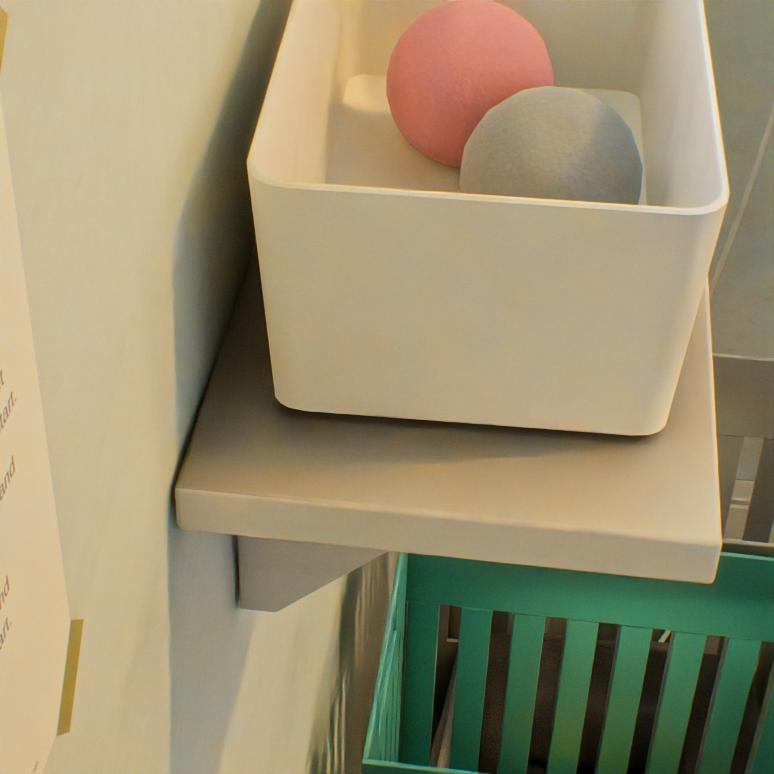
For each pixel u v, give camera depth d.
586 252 0.512
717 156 0.524
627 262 0.513
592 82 0.741
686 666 1.265
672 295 0.521
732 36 1.622
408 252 0.518
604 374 0.546
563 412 0.559
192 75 0.524
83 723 0.462
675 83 0.633
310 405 0.568
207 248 0.575
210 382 0.588
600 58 0.735
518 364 0.546
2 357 0.353
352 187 0.504
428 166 0.698
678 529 0.535
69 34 0.385
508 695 1.312
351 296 0.532
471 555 0.548
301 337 0.546
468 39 0.652
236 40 0.592
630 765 1.424
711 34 1.623
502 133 0.605
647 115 0.703
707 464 0.560
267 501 0.544
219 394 0.583
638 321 0.529
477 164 0.610
